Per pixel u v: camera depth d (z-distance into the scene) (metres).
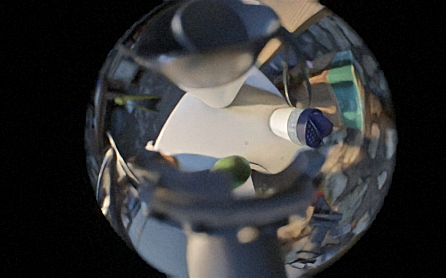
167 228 0.311
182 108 0.190
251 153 0.247
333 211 0.098
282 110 0.180
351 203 0.112
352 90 0.113
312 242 0.069
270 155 0.260
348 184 0.198
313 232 0.096
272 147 0.254
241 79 0.058
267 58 0.175
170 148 0.206
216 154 0.232
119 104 0.548
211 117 0.208
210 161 0.234
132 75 0.384
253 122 0.228
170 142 0.203
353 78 0.080
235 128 0.224
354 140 0.265
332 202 0.219
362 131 0.211
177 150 0.211
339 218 0.064
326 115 0.309
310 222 0.131
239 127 0.225
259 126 0.233
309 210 0.300
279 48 0.138
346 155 0.292
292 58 0.621
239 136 0.231
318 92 0.261
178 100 0.888
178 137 0.204
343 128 0.380
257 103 0.218
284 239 0.252
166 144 0.202
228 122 0.218
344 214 0.109
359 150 0.211
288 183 0.052
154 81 0.724
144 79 0.651
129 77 0.356
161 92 0.803
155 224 0.254
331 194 0.254
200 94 0.064
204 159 0.230
